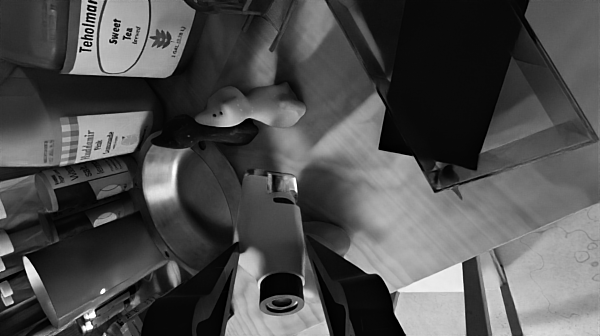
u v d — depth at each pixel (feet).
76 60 0.783
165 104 1.299
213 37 1.012
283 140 0.953
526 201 0.609
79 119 1.002
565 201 0.572
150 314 0.321
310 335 6.081
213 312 0.444
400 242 0.806
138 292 2.196
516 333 2.569
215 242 1.332
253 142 1.037
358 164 0.816
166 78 1.241
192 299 0.339
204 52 1.060
